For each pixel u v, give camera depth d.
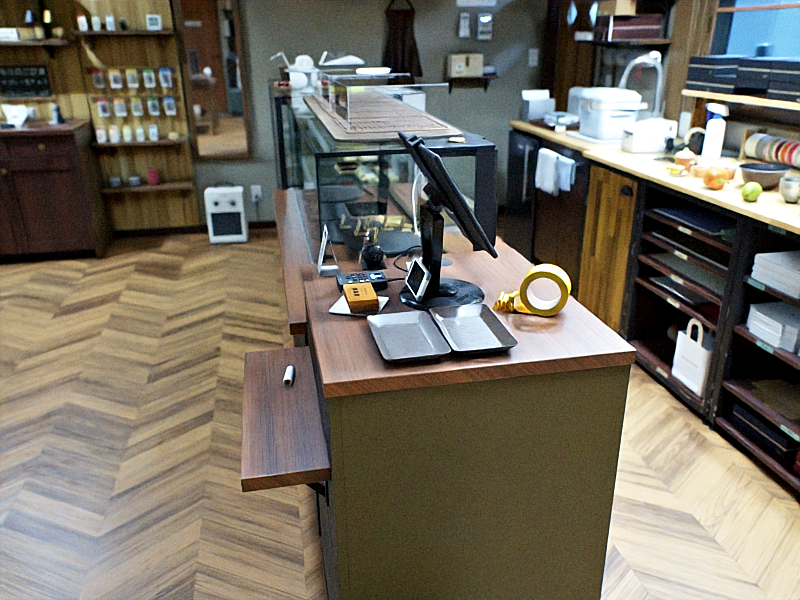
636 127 3.119
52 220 4.325
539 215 3.962
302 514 2.081
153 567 1.889
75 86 4.495
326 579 1.753
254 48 4.643
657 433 2.471
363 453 1.093
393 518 1.156
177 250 4.636
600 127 3.383
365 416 1.067
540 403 1.126
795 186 2.158
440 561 1.214
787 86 2.518
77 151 4.194
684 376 2.647
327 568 1.629
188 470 2.300
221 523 2.050
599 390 1.141
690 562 1.880
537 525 1.228
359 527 1.149
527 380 1.104
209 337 3.301
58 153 4.177
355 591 1.201
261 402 1.344
